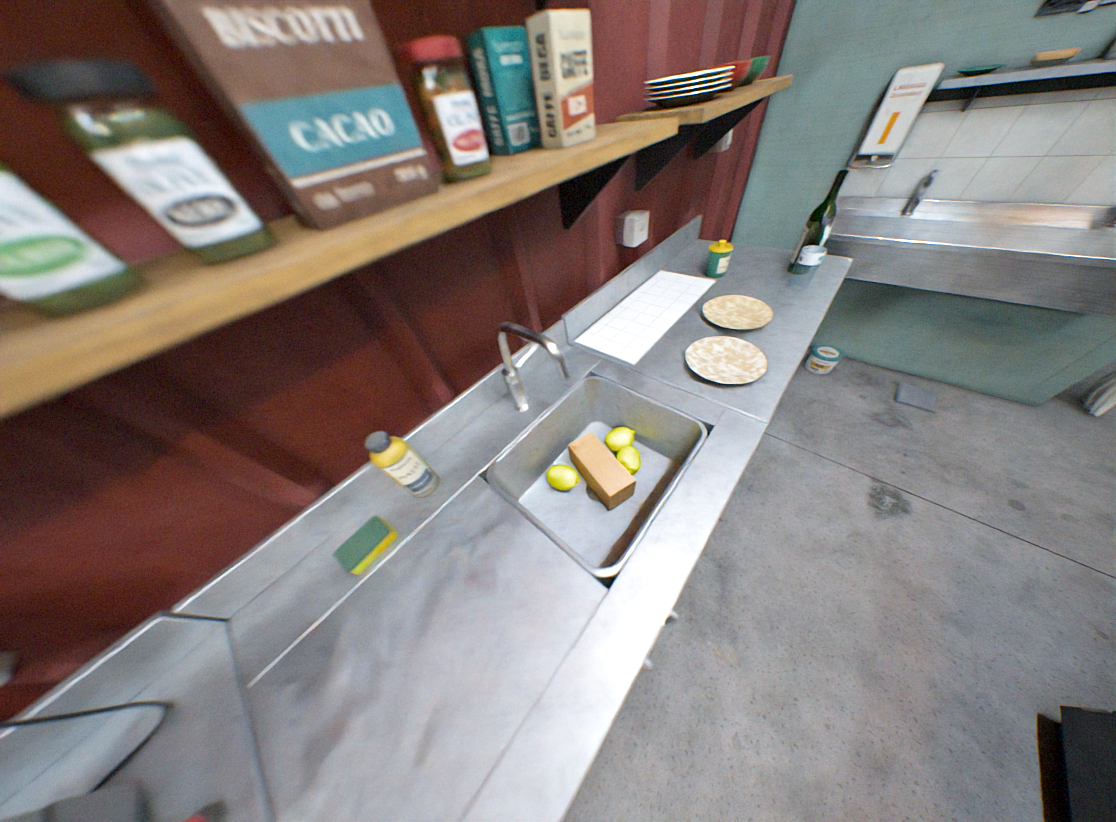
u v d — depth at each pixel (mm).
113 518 416
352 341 546
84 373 200
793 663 1040
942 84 1101
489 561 543
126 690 462
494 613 487
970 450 1459
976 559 1169
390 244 301
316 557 592
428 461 718
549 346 510
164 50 303
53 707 408
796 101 1430
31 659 390
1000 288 1163
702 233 1563
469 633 473
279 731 424
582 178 647
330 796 376
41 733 410
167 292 231
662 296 1087
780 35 1218
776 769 893
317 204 291
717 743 942
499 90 450
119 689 455
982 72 1052
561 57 413
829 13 1228
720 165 1346
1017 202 1223
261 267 244
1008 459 1407
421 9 432
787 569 1229
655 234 1206
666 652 1104
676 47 849
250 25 223
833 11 1220
